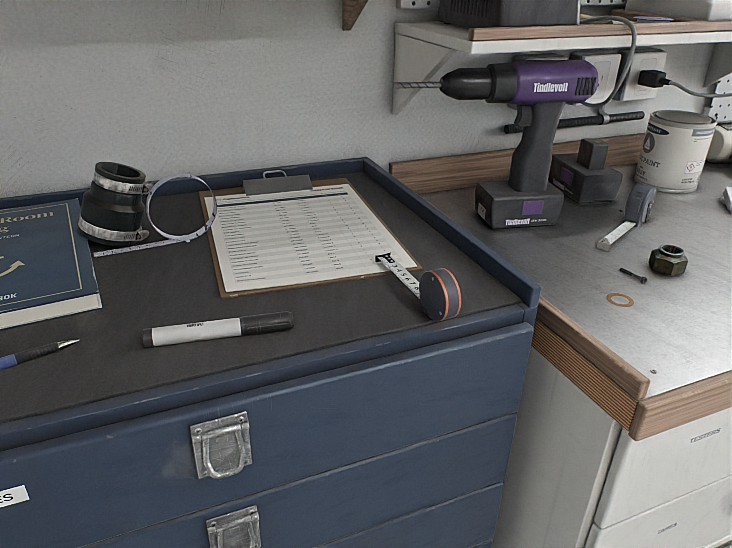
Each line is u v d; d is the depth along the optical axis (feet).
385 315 1.924
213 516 1.788
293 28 2.730
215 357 1.709
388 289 2.072
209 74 2.677
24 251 2.126
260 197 2.770
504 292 2.070
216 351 1.735
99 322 1.855
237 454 1.701
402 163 3.242
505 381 2.049
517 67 2.638
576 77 2.667
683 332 2.188
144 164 2.746
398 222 2.584
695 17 2.878
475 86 2.618
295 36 2.750
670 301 2.383
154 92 2.621
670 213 3.200
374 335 1.831
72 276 1.972
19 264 2.039
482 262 2.224
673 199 3.385
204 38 2.600
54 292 1.881
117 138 2.648
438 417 1.995
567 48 2.515
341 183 2.970
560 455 2.268
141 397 1.571
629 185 3.577
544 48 2.469
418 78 2.788
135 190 2.230
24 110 2.454
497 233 2.926
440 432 2.036
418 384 1.879
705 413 1.984
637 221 3.013
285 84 2.835
